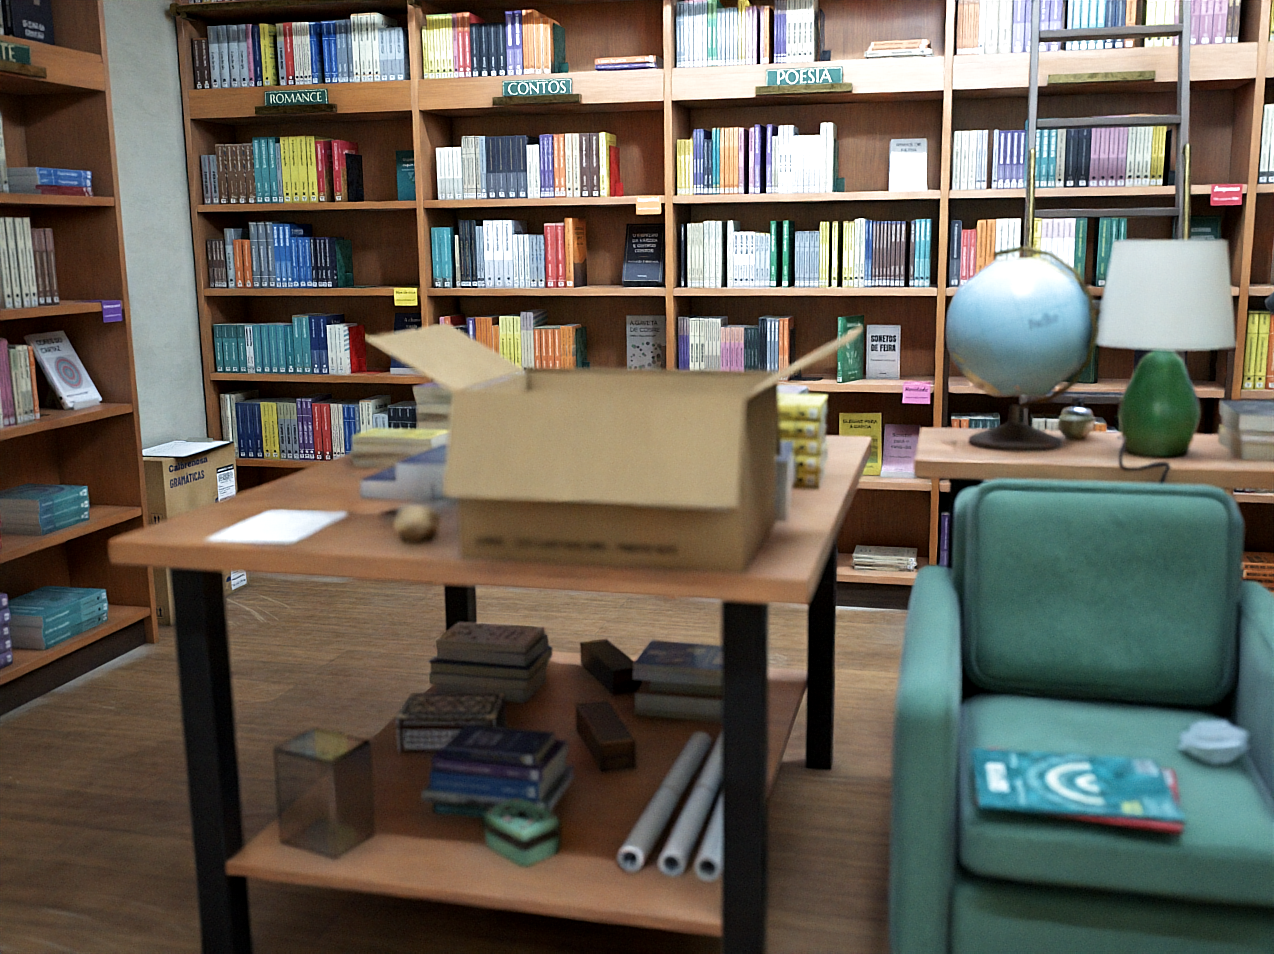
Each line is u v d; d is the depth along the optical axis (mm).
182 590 2003
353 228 4681
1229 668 2128
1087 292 2471
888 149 4168
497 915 2324
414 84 4223
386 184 4617
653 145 4354
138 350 4262
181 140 4456
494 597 4381
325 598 4393
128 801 2816
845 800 2779
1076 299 2465
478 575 1817
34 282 3401
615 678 2811
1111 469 2392
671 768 2427
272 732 3201
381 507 2178
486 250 4301
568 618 4130
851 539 4440
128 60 4160
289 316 4811
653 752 2504
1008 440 2561
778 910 2330
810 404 2284
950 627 2094
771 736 2577
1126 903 1786
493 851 2107
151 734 3197
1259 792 1854
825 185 3991
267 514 2127
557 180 4202
